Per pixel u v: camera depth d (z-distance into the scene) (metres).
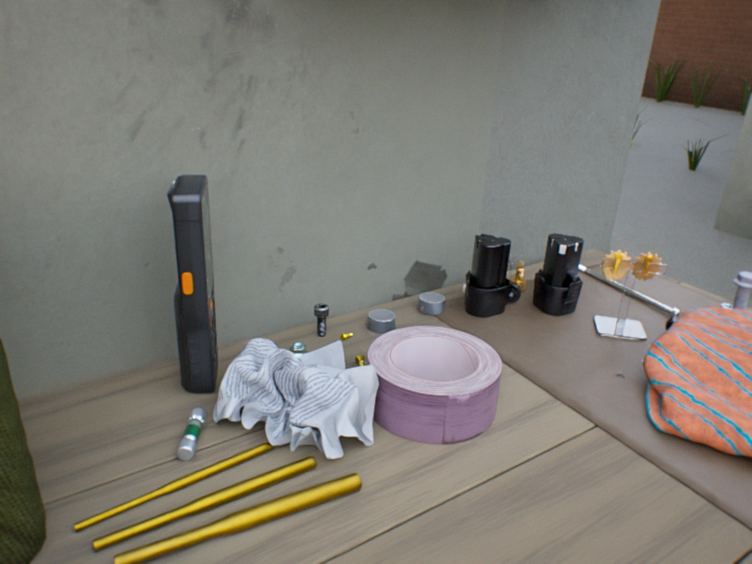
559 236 0.747
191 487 0.466
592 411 0.576
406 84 0.686
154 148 0.558
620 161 0.961
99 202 0.548
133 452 0.499
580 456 0.519
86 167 0.532
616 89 0.894
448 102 0.729
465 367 0.587
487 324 0.725
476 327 0.718
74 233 0.545
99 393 0.569
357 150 0.681
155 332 0.622
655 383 0.593
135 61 0.524
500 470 0.499
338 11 0.611
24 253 0.528
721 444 0.523
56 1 0.478
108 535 0.411
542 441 0.535
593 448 0.529
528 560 0.418
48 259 0.541
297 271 0.693
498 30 0.733
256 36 0.574
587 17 0.809
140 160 0.555
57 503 0.446
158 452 0.500
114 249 0.570
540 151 0.849
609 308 0.779
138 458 0.492
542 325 0.729
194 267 0.515
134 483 0.467
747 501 0.478
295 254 0.683
